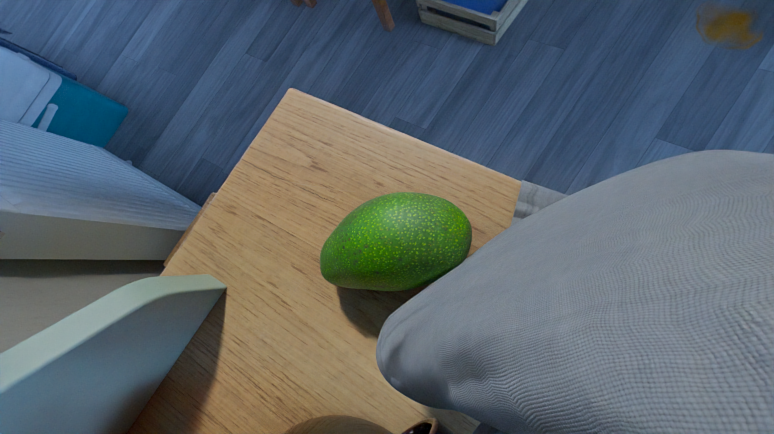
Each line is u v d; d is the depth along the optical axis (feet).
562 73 3.558
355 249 0.502
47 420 0.537
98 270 2.311
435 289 0.324
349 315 0.672
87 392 0.574
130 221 2.340
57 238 1.955
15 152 2.556
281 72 4.387
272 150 0.781
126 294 0.577
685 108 3.233
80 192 2.400
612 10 3.556
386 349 0.364
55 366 0.494
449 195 0.669
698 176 0.189
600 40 3.529
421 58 3.964
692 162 0.262
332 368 0.661
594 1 3.617
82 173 2.840
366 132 0.735
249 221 0.762
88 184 2.688
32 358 0.482
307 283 0.704
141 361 0.644
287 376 0.678
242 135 4.351
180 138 4.574
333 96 4.145
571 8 3.661
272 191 0.762
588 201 0.286
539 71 3.618
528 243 0.244
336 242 0.542
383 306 0.660
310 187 0.742
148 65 4.954
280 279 0.719
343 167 0.732
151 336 0.629
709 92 3.210
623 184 0.285
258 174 0.778
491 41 3.723
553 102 3.526
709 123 3.164
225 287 0.740
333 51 4.261
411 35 4.049
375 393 0.634
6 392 0.454
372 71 4.083
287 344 0.690
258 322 0.713
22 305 1.691
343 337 0.667
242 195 0.778
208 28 4.814
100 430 0.657
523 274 0.180
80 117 4.418
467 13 3.489
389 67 4.039
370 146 0.727
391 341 0.341
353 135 0.741
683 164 0.267
